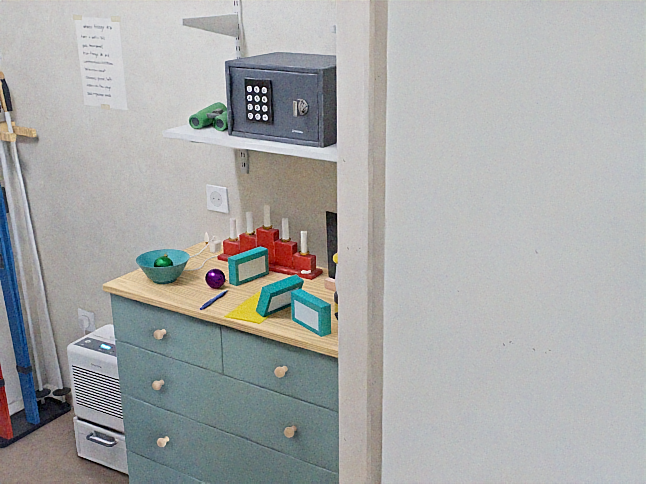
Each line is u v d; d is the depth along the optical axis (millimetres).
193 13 2524
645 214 1230
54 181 3117
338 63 1496
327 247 2345
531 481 1466
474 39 1286
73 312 3286
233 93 2206
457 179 1369
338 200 1582
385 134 1471
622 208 1244
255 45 2432
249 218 2512
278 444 2226
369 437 1685
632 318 1286
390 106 1394
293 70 2077
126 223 2965
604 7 1176
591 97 1221
